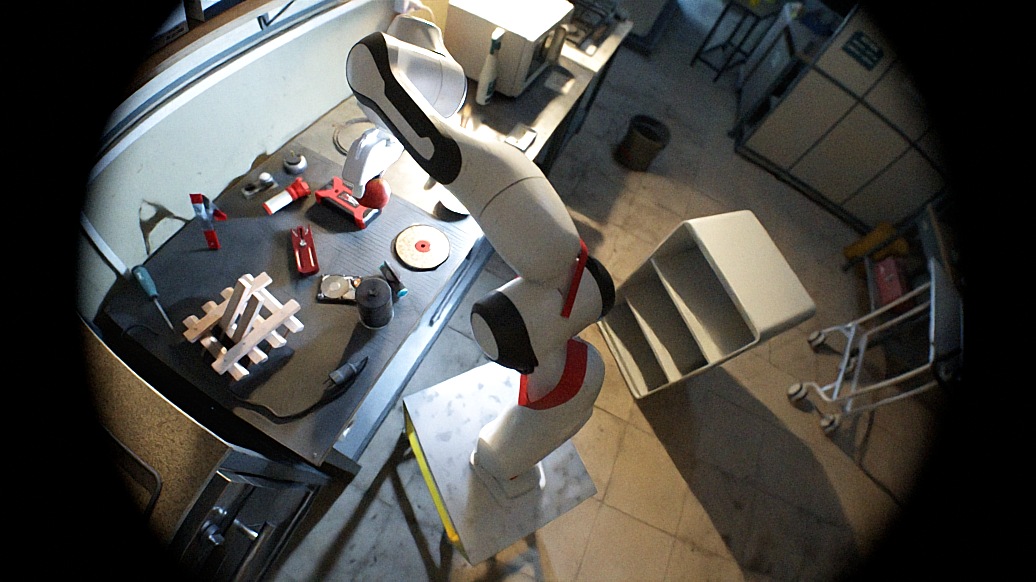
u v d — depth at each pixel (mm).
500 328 465
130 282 806
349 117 1237
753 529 1785
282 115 1055
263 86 934
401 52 493
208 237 877
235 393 766
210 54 738
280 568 1262
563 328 502
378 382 1477
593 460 1771
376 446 1569
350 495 1454
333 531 1376
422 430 1008
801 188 3390
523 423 635
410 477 1546
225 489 524
